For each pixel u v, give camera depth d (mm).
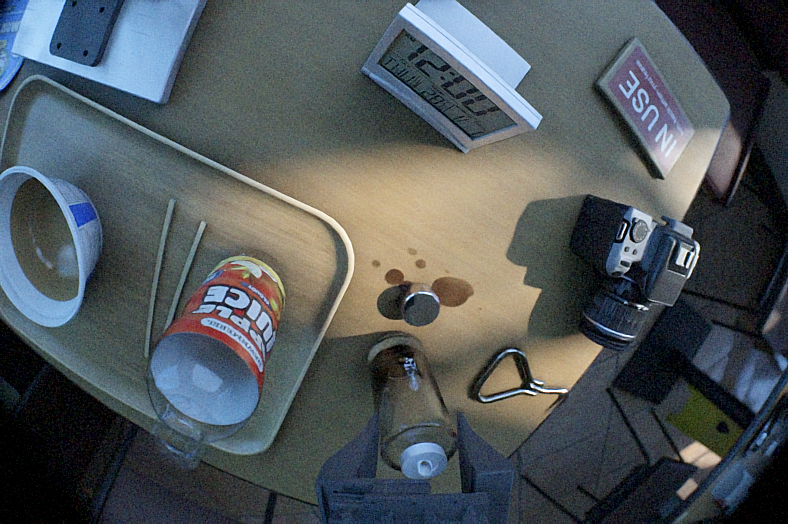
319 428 376
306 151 316
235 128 303
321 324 334
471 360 381
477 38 312
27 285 245
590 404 1374
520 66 323
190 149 300
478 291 364
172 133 294
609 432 1452
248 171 312
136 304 315
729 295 1407
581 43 328
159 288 316
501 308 372
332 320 350
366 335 358
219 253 318
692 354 1406
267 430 357
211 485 1219
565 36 324
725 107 369
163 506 482
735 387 1640
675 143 353
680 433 1608
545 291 376
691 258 288
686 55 346
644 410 1464
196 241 308
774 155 1034
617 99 333
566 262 373
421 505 156
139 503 453
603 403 1389
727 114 372
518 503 1479
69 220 222
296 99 305
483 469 176
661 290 294
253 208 315
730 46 654
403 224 340
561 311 385
